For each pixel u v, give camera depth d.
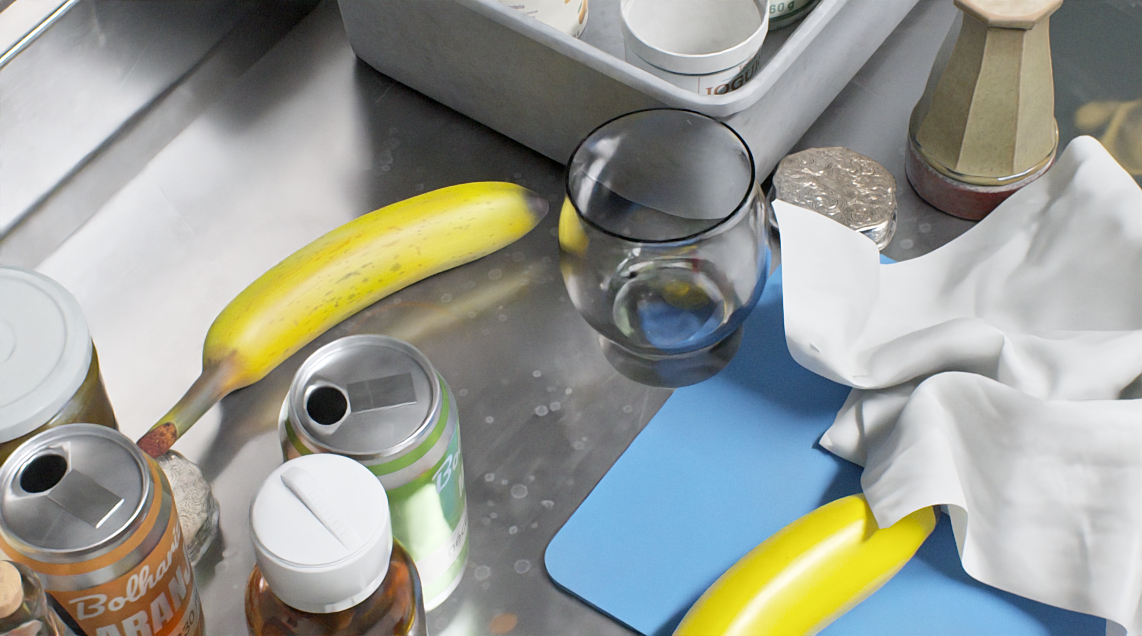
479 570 0.927
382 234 0.993
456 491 0.868
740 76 1.027
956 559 0.920
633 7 1.045
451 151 1.071
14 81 0.986
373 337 0.857
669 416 0.968
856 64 1.074
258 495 0.783
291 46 1.117
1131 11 1.116
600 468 0.957
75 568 0.805
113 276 1.029
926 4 1.123
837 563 0.876
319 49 1.116
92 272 1.031
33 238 1.035
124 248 1.039
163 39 1.062
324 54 1.114
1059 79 1.089
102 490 0.818
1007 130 0.997
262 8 1.116
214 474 0.960
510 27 0.988
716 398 0.973
